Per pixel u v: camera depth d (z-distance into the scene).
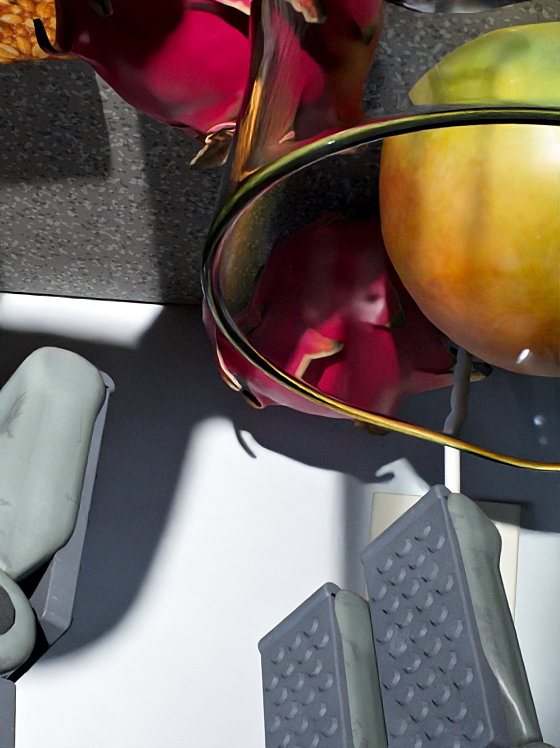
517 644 0.165
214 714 0.538
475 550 0.174
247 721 0.536
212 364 0.621
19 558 0.133
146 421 0.608
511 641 0.164
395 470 0.589
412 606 0.173
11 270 0.623
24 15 0.428
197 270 0.601
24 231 0.588
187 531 0.580
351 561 0.569
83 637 0.558
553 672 0.538
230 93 0.341
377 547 0.187
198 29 0.326
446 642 0.162
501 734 0.147
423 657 0.165
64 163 0.533
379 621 0.178
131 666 0.551
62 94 0.490
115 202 0.556
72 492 0.146
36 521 0.139
